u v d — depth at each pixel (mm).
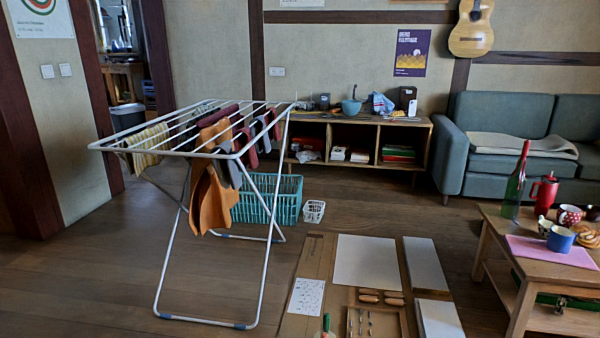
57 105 2249
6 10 1889
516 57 2999
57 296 1751
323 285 1840
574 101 2768
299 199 2549
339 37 3178
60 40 2238
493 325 1601
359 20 3097
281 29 3236
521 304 1353
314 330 1556
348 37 3165
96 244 2191
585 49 2895
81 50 2410
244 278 1896
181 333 1541
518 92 2907
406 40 3093
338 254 2101
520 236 1502
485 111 2903
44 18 2115
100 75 2601
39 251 2114
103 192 2716
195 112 1781
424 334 1498
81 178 2487
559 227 1393
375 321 1606
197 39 3400
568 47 2910
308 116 2976
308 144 3321
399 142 3434
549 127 2903
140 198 2819
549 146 2664
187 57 3482
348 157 3168
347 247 2172
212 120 1604
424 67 3150
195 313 1653
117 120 3863
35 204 2141
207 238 2269
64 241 2219
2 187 2104
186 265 1999
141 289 1806
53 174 2254
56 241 2219
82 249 2138
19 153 2017
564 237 1328
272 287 1830
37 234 2201
